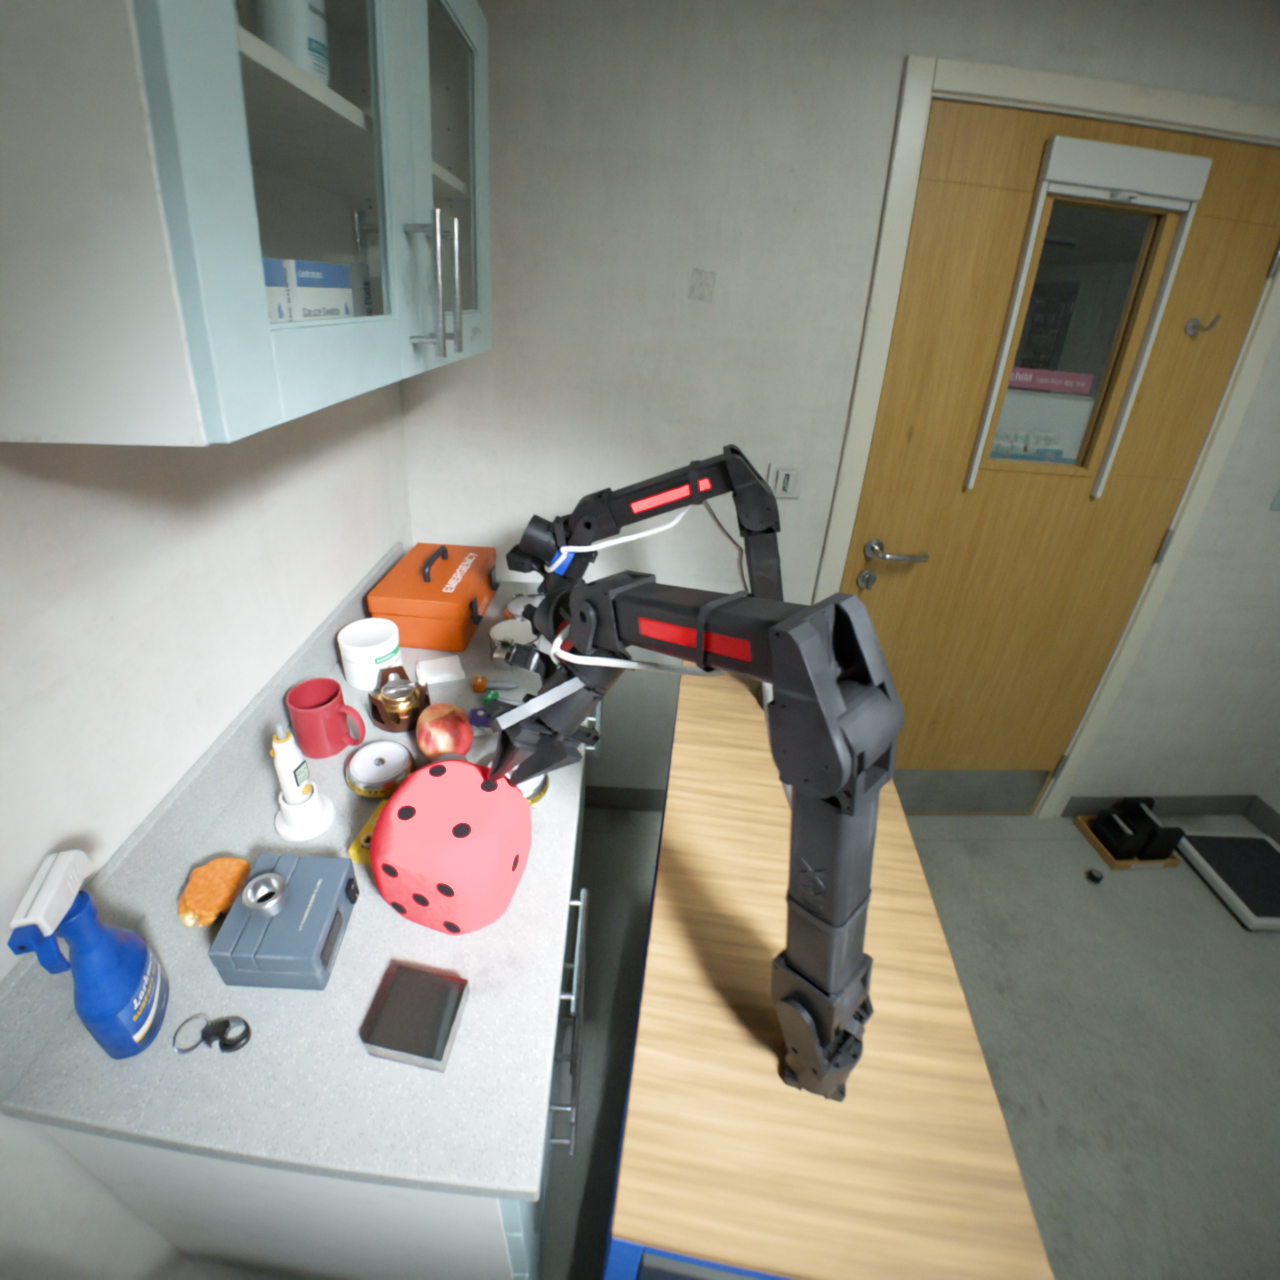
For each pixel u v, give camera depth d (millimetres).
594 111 1105
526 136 1128
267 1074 466
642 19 1034
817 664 353
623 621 517
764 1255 360
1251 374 1218
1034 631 1546
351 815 748
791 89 1071
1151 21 975
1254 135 1027
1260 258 1132
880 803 772
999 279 1193
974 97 1053
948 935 1457
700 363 1302
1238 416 1259
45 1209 462
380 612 1098
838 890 385
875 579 1492
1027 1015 1256
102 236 313
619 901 1556
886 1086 459
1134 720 1660
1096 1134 1029
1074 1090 1105
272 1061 476
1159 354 1232
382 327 595
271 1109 442
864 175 1127
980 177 1115
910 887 649
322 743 828
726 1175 403
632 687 1668
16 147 293
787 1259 357
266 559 854
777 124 1099
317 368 471
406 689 922
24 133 290
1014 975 1348
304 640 978
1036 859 1676
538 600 1267
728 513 1443
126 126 288
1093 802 1798
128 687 592
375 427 1229
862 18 1013
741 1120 438
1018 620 1533
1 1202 423
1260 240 1118
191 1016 502
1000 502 1399
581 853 1701
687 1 1018
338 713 831
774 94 1077
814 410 1331
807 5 1010
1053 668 1593
